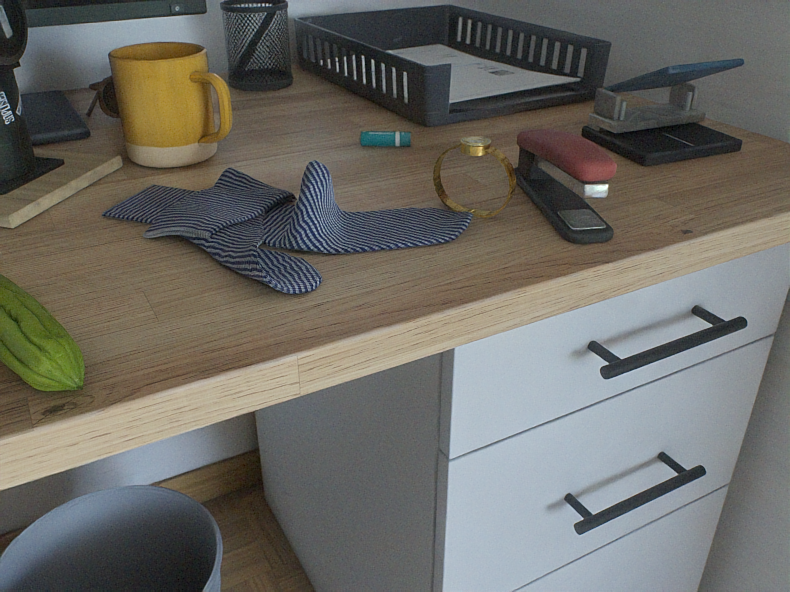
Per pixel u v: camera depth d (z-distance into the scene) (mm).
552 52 935
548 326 608
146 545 980
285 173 657
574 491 739
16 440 348
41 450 357
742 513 933
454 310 451
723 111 818
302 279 473
